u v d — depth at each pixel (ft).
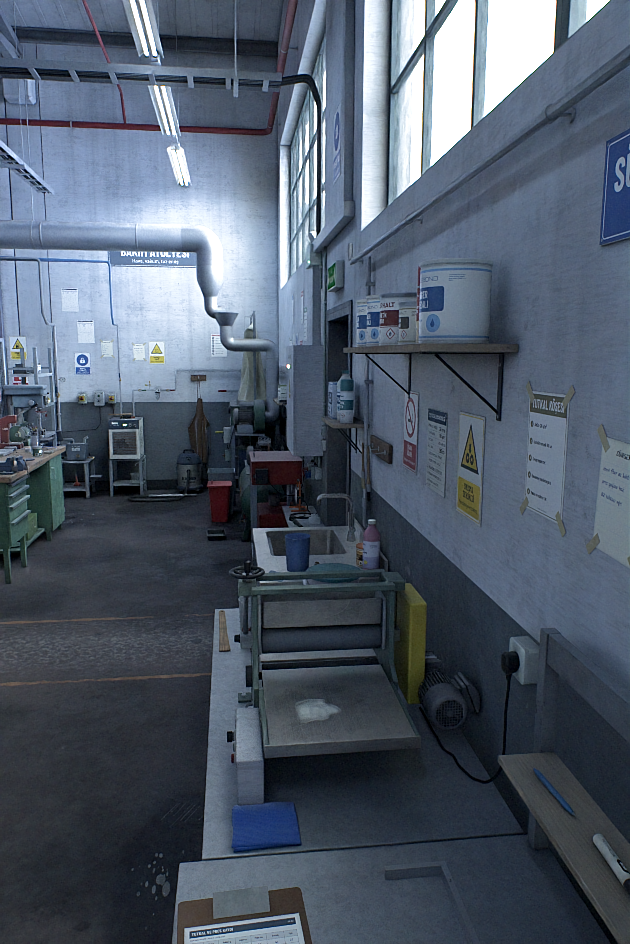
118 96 28.783
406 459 8.893
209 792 5.508
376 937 3.943
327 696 5.970
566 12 5.453
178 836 8.882
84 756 10.637
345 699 5.919
